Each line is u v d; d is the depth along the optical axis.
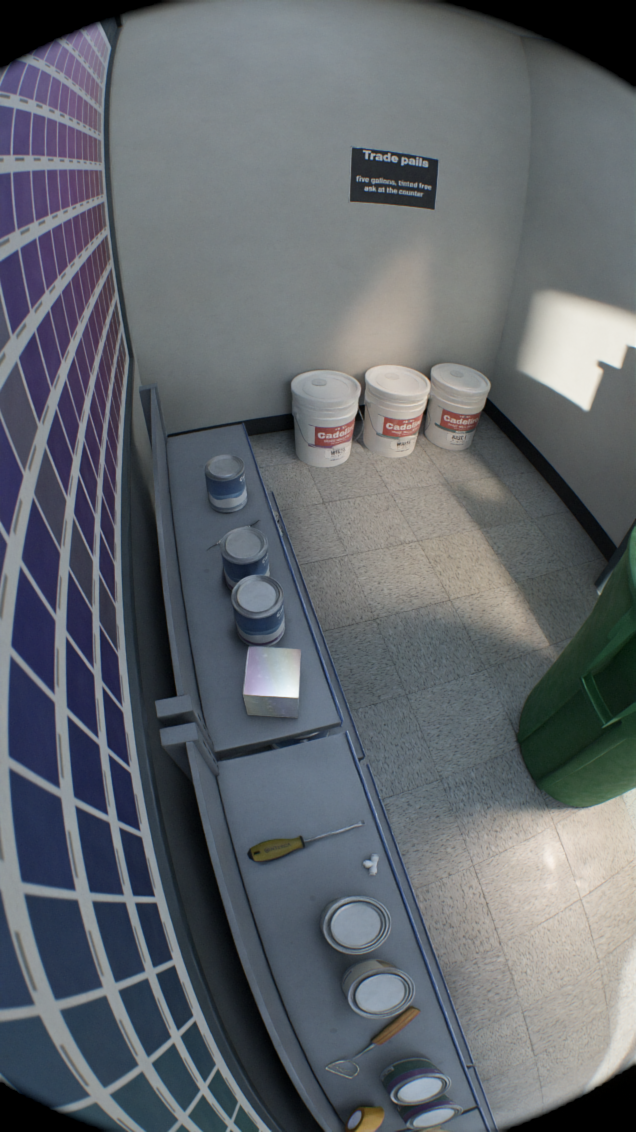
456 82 0.905
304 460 2.187
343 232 1.591
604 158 0.859
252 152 1.205
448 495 2.075
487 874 1.088
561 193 1.254
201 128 1.054
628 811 1.148
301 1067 0.380
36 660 0.335
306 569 1.793
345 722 1.274
